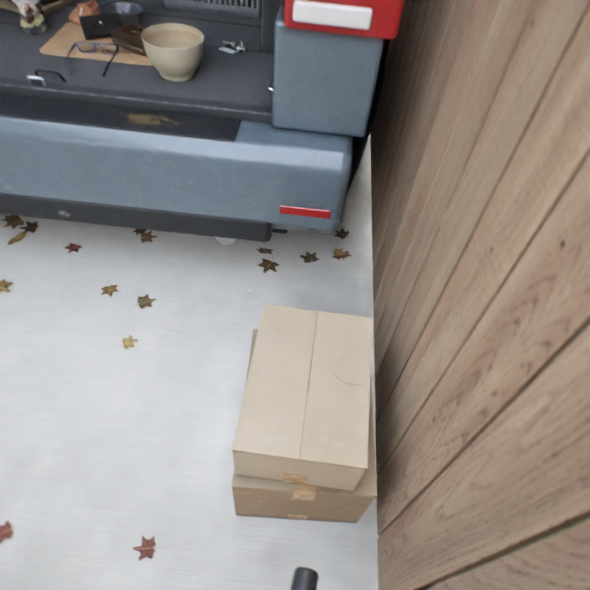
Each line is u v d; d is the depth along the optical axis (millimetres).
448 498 704
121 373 1397
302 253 1771
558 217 488
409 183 1242
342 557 1133
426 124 1127
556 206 495
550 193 510
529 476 486
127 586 1062
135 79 1315
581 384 418
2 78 1223
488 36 764
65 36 1442
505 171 635
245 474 982
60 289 1577
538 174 542
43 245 1696
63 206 1347
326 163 1183
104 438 1271
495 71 715
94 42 1432
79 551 1099
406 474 947
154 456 1251
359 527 1179
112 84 1288
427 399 879
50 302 1540
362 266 1752
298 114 1179
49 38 1430
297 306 1609
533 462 481
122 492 1188
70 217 1379
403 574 888
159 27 1309
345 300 1642
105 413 1315
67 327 1484
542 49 568
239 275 1677
